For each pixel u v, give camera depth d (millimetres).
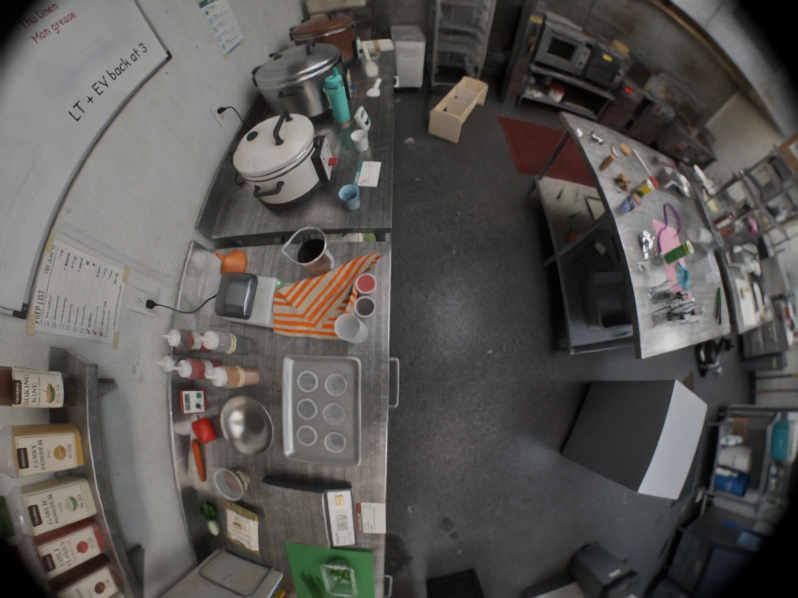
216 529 504
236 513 529
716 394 1094
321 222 839
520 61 1629
